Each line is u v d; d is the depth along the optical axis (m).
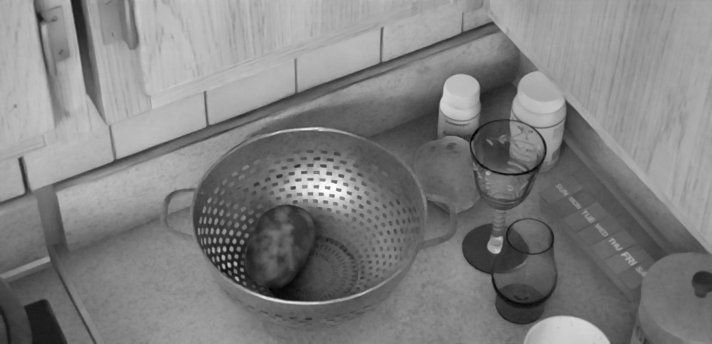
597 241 1.618
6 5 0.978
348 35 1.188
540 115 1.657
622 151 1.096
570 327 1.505
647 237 1.654
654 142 1.021
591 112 1.085
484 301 1.589
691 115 0.969
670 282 1.472
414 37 1.696
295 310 1.441
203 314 1.574
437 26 1.703
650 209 1.651
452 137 1.668
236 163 1.586
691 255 1.501
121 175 1.591
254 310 1.470
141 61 1.075
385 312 1.578
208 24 1.081
